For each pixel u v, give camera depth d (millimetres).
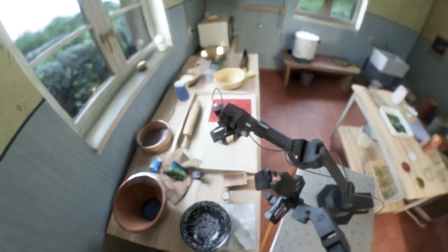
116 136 783
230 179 819
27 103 285
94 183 623
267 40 2433
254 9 2012
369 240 563
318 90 2589
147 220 672
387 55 2071
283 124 2120
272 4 1933
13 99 232
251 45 2535
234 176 820
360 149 1615
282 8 1953
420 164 827
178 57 1476
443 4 920
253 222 697
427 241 1044
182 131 988
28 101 288
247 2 1942
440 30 1174
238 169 816
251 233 668
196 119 1027
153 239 646
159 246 629
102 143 654
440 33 1194
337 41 2239
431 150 892
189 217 683
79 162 538
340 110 2289
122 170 840
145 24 1056
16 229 222
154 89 1138
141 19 1080
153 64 1070
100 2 556
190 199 766
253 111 1087
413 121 1095
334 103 2387
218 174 845
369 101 1236
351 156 1566
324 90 2595
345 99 2461
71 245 437
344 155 1808
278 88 2605
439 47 1298
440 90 1472
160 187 658
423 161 839
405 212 1303
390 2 1432
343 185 522
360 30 1976
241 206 743
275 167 1753
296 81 2742
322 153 466
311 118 2182
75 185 510
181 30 1434
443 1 895
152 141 987
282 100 2415
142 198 722
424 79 1770
